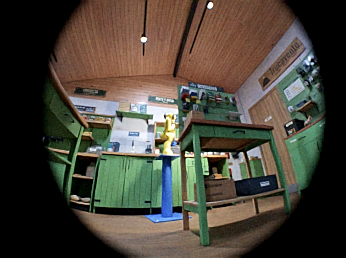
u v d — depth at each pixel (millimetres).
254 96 3397
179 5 2509
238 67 3511
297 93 2224
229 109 1907
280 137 2541
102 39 2543
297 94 2225
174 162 2328
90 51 2644
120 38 2678
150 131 3072
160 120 3284
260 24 2551
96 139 2610
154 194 1992
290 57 2386
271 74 2864
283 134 2479
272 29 2550
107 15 2203
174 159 2148
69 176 879
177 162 2343
